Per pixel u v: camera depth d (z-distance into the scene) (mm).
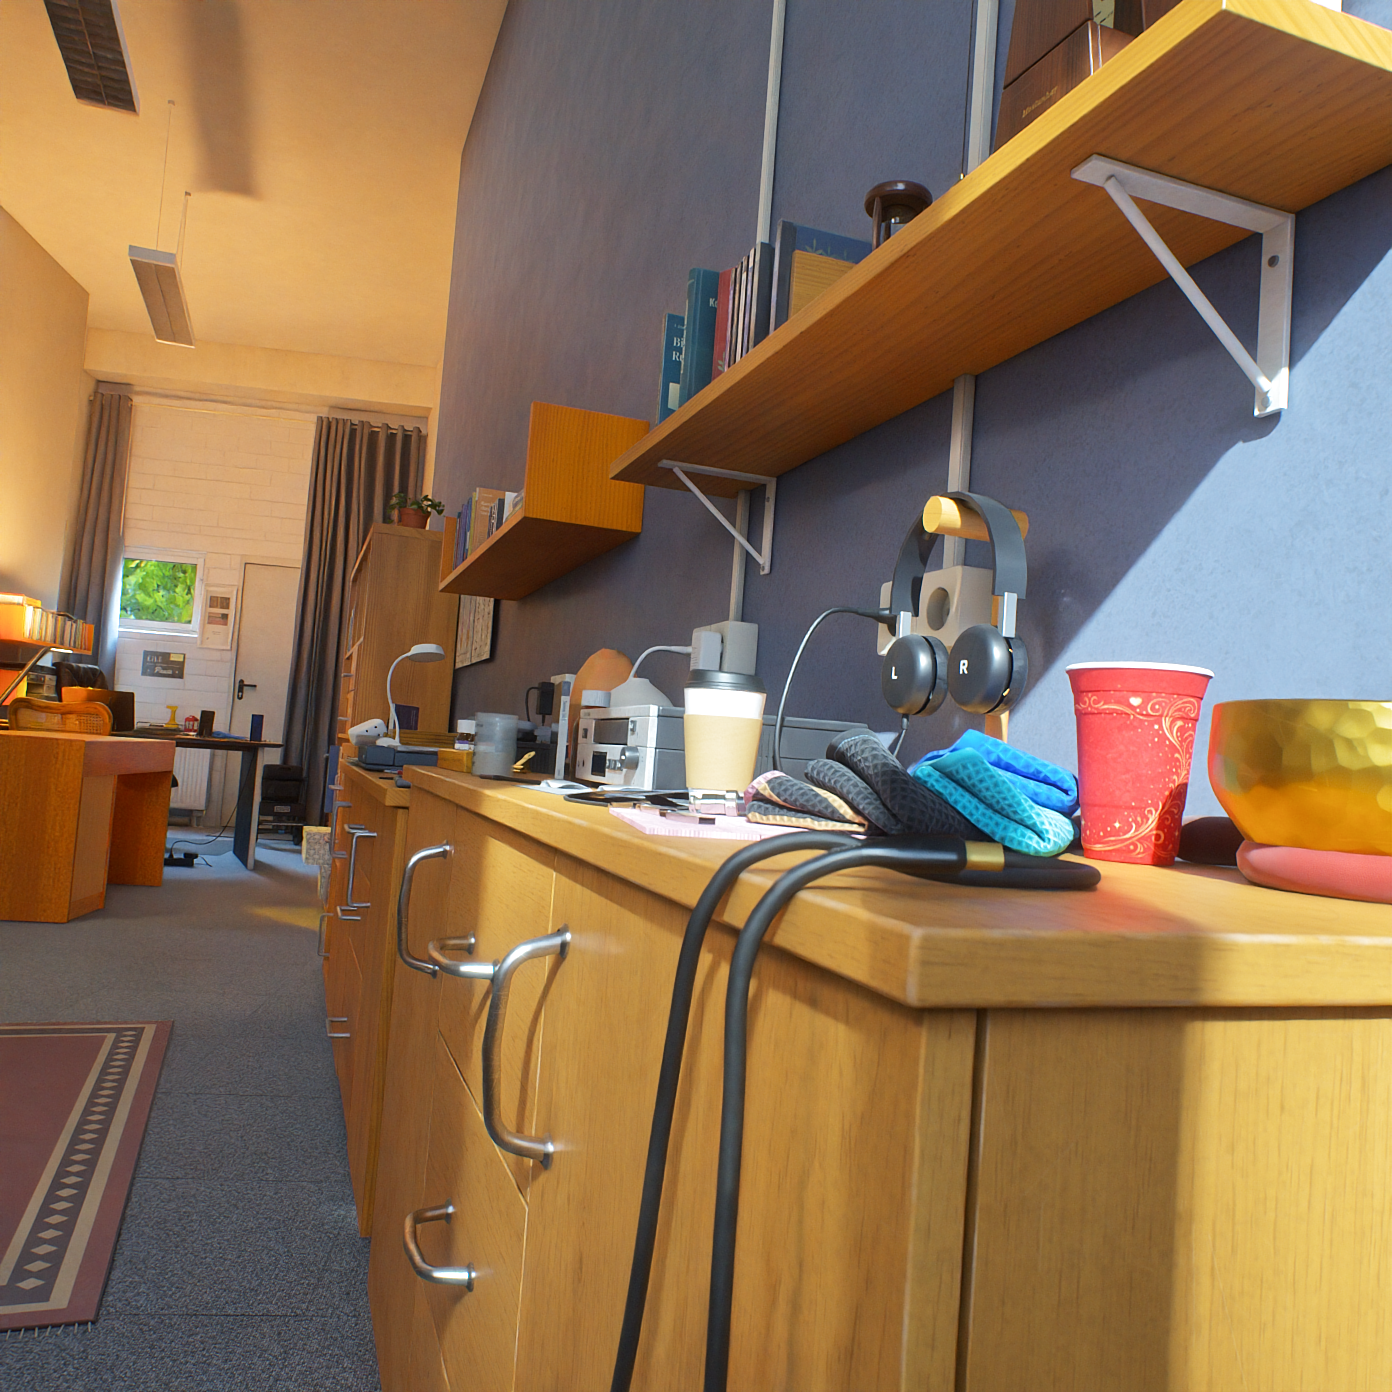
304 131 5668
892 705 927
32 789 4476
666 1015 516
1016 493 994
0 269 6813
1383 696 644
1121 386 877
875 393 1135
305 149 5843
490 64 4938
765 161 1612
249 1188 2056
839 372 1083
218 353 8901
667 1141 427
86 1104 2416
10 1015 3090
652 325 2141
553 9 3514
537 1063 743
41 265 7327
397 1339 1244
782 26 1621
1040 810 614
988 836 638
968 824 630
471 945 1007
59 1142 2192
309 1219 1945
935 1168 316
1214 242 774
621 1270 544
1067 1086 330
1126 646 846
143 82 5336
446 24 4735
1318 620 689
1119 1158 335
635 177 2363
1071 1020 331
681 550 1859
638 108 2390
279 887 5926
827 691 1309
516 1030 812
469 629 3895
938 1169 316
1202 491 788
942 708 1076
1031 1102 325
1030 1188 324
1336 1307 363
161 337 6414
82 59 3772
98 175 6292
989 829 619
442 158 5832
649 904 553
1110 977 324
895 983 309
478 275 4684
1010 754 669
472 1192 913
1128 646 844
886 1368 318
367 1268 1783
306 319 8272
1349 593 670
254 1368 1483
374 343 8674
